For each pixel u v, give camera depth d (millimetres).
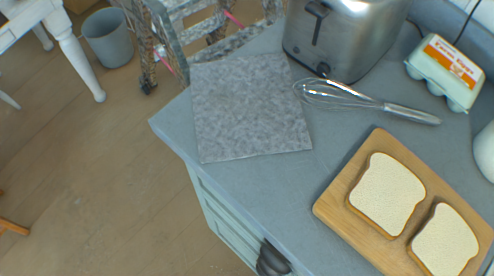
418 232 450
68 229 1479
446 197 476
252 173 524
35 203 1525
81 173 1556
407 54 586
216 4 1331
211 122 548
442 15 548
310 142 530
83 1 1836
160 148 1570
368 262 477
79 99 1685
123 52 1648
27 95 1727
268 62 580
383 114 546
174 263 1415
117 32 1500
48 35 1869
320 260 482
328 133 539
